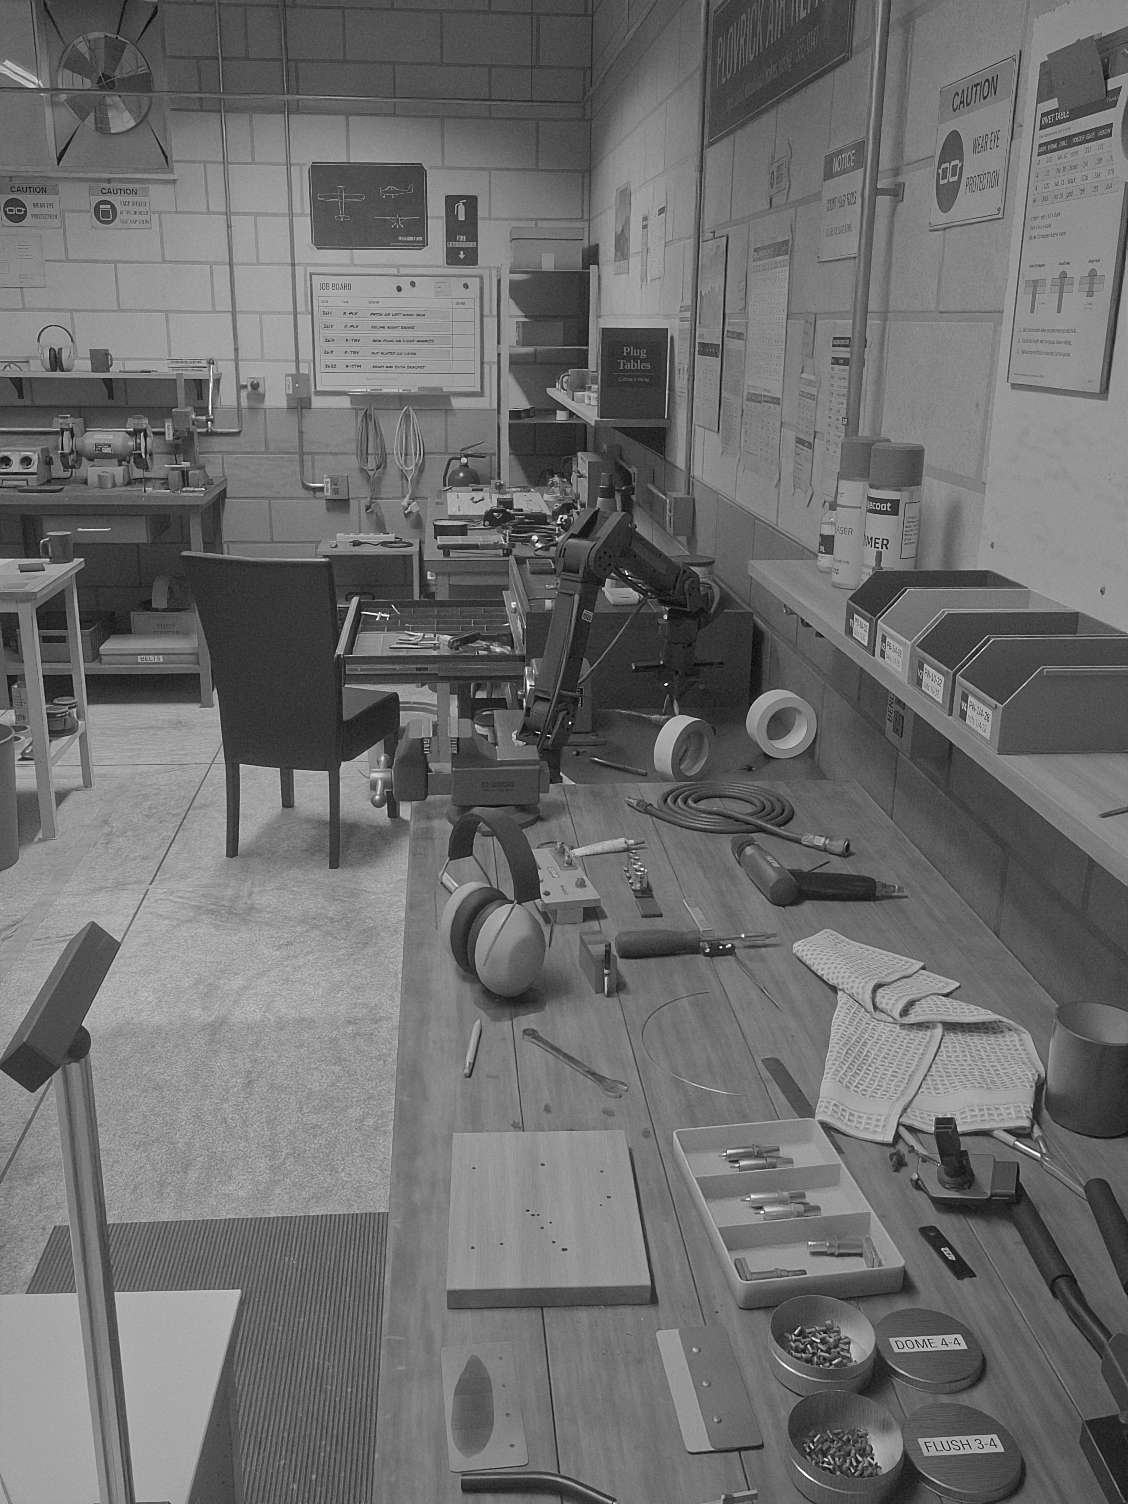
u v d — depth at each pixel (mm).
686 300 3641
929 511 1854
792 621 2587
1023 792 1083
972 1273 1039
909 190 1915
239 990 3370
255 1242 2446
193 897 3904
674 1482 852
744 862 1770
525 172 5850
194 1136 2769
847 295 2213
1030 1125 1211
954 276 1751
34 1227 2488
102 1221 947
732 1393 918
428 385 6068
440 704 4121
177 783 4850
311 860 4179
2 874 4047
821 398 2366
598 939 1504
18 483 5688
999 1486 841
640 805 2002
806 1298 976
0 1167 2661
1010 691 1230
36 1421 1144
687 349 3629
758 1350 962
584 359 6052
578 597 2171
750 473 2918
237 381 5986
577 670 2219
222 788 4804
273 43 5623
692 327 3479
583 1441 882
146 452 5773
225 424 6056
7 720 4698
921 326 1876
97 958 935
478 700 3961
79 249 5795
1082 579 1346
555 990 1473
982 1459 860
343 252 5885
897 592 1551
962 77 1707
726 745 2499
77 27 5615
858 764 2187
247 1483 1941
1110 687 1126
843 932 1622
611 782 2292
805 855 1855
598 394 3934
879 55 1886
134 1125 2804
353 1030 3188
